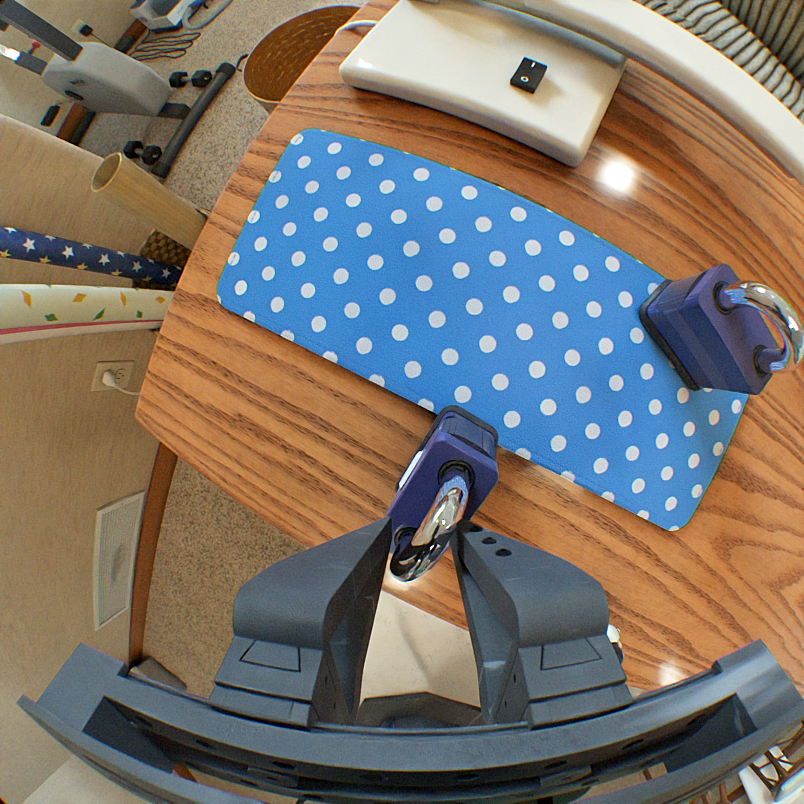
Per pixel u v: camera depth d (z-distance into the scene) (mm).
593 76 136
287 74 742
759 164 139
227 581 1075
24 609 501
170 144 897
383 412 195
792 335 78
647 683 187
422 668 361
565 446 179
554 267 171
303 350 198
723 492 169
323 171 182
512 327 177
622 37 104
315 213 185
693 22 158
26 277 355
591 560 186
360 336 188
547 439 180
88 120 979
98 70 514
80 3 495
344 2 812
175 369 213
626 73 149
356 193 181
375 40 151
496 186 170
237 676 52
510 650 63
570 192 168
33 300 225
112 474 777
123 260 477
